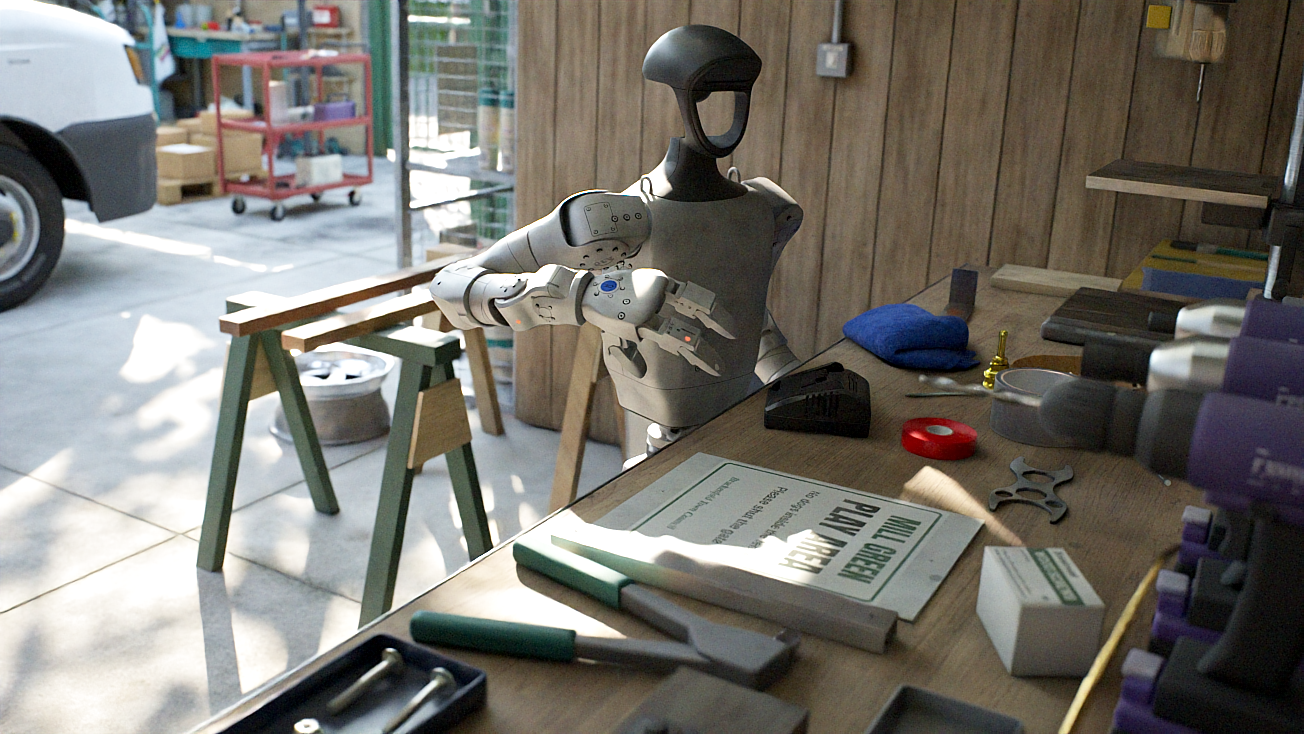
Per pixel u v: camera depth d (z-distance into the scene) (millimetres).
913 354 1571
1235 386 804
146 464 3436
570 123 3498
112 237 6257
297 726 761
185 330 4711
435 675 815
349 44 7180
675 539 1059
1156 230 2761
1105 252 2829
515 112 3649
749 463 1242
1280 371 795
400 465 2578
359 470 3459
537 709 810
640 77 3347
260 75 9652
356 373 3869
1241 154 2632
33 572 2798
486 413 3732
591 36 3394
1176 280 2301
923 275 3069
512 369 4120
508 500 3302
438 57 4022
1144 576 1029
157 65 9319
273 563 2896
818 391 1325
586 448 3690
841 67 3012
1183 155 2693
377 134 9206
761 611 937
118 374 4177
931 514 1130
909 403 1442
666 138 3350
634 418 3126
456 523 3151
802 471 1227
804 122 3134
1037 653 864
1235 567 857
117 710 2294
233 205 6882
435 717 763
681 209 1424
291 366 2941
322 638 2580
